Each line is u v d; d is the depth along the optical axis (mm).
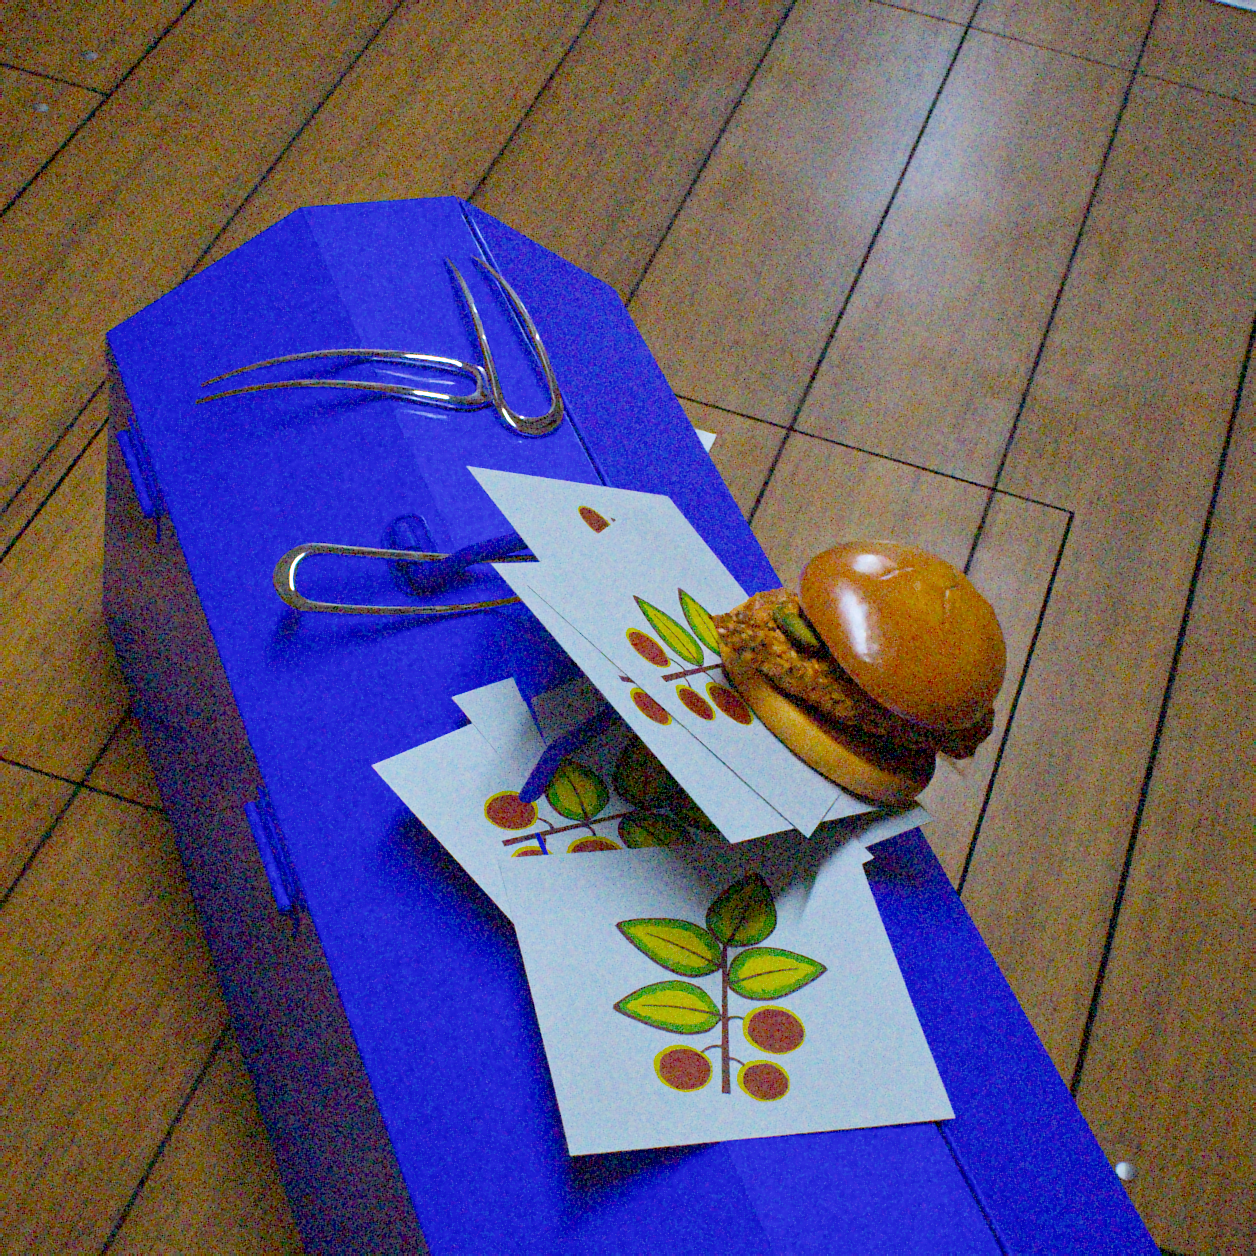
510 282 1300
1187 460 1650
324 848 1090
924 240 1786
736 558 1238
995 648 1063
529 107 1839
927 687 1028
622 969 993
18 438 1522
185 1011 1247
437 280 1286
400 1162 994
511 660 1104
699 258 1737
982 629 1059
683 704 1017
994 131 1896
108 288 1633
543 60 1885
